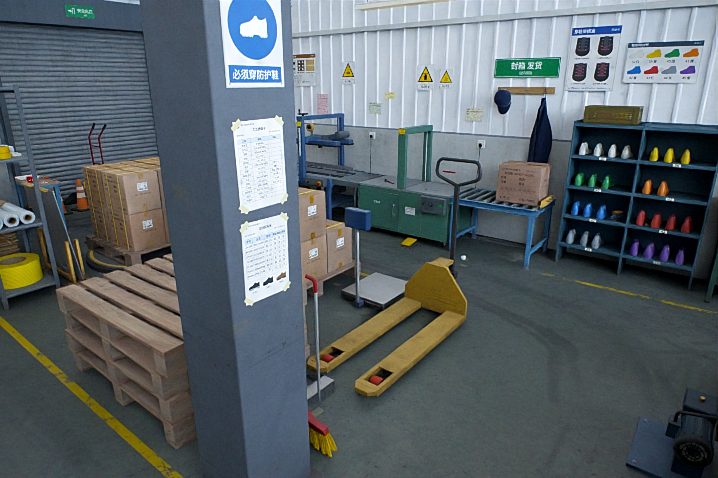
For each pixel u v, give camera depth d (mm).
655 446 2353
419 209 5314
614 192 4372
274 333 1792
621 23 4347
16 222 3840
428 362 3128
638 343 3340
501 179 4780
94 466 2263
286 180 1688
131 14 7338
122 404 2699
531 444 2405
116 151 7887
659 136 4335
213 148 1437
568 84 4742
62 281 4420
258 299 1688
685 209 4350
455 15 5303
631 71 4377
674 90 4225
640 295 4103
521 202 4715
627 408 2666
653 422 2523
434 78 5655
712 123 4112
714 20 3926
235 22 1390
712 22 3938
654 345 3312
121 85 7732
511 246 5360
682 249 4229
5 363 3105
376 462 2296
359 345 3188
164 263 3291
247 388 1732
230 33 1384
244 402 1734
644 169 4478
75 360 3048
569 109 4815
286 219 1723
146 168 4726
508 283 4365
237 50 1415
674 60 4152
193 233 1630
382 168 6441
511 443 2414
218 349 1723
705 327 3552
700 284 4322
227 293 1591
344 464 2284
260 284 1682
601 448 2373
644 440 2395
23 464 2269
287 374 1900
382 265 4807
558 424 2546
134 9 7359
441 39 5477
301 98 7040
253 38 1453
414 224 5407
